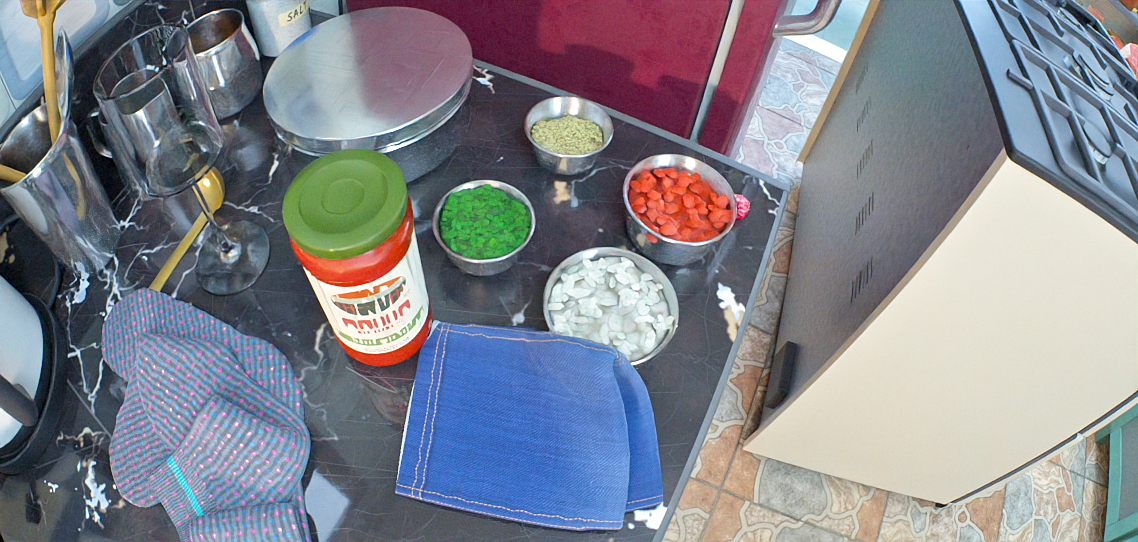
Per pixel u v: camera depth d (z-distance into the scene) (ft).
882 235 2.776
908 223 2.464
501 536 1.142
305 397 1.254
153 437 1.094
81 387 1.121
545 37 2.139
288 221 0.950
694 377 1.408
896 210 2.667
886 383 2.668
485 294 1.475
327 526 1.091
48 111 1.031
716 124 2.104
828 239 3.797
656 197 1.542
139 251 1.397
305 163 1.520
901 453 3.177
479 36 2.266
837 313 3.122
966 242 1.840
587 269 1.401
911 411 2.786
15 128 1.001
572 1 1.967
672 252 1.506
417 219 1.582
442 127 1.596
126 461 1.037
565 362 1.180
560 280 1.386
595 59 2.122
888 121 3.142
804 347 3.536
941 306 2.130
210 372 1.189
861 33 4.200
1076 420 2.321
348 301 1.062
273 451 1.070
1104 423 2.240
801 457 3.618
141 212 1.476
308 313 1.378
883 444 3.155
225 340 1.279
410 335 1.260
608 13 1.945
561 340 1.193
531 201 1.660
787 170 5.532
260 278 1.414
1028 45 1.982
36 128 1.082
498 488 1.171
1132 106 2.332
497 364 1.301
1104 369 1.961
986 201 1.674
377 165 1.043
